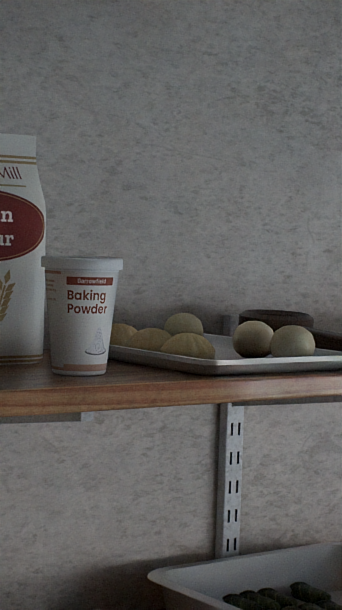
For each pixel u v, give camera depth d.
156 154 1.358
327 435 1.528
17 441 1.283
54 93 1.282
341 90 1.505
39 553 1.307
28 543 1.298
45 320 1.293
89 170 1.312
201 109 1.389
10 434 1.278
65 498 1.321
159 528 1.393
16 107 1.258
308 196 1.486
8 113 1.254
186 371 1.097
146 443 1.375
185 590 1.268
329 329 1.519
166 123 1.363
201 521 1.426
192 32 1.375
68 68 1.289
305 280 1.492
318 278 1.503
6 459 1.277
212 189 1.404
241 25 1.413
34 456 1.296
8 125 1.254
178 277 1.386
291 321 1.326
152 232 1.362
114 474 1.354
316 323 1.506
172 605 1.303
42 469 1.302
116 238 1.336
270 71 1.441
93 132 1.311
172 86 1.365
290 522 1.503
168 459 1.394
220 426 1.428
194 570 1.362
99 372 1.052
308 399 1.322
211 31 1.390
